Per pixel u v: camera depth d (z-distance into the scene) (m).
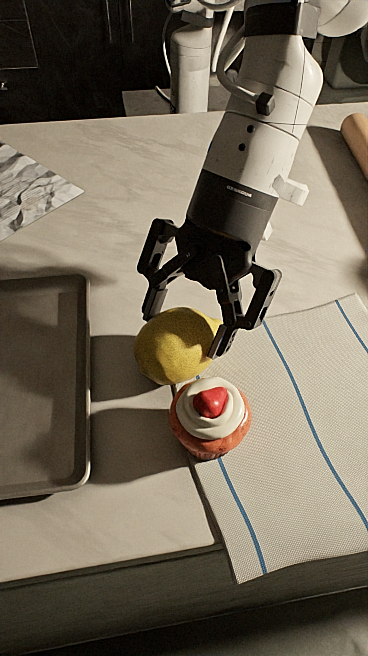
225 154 0.368
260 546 0.379
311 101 0.360
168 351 0.424
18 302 0.541
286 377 0.483
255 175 0.366
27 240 0.613
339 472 0.419
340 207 0.673
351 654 1.024
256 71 0.348
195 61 0.982
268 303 0.414
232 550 0.376
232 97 0.369
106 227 0.633
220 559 0.451
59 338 0.509
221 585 0.602
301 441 0.438
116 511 0.395
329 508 0.398
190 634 1.041
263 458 0.426
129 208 0.661
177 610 0.753
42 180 0.698
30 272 0.575
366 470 0.421
